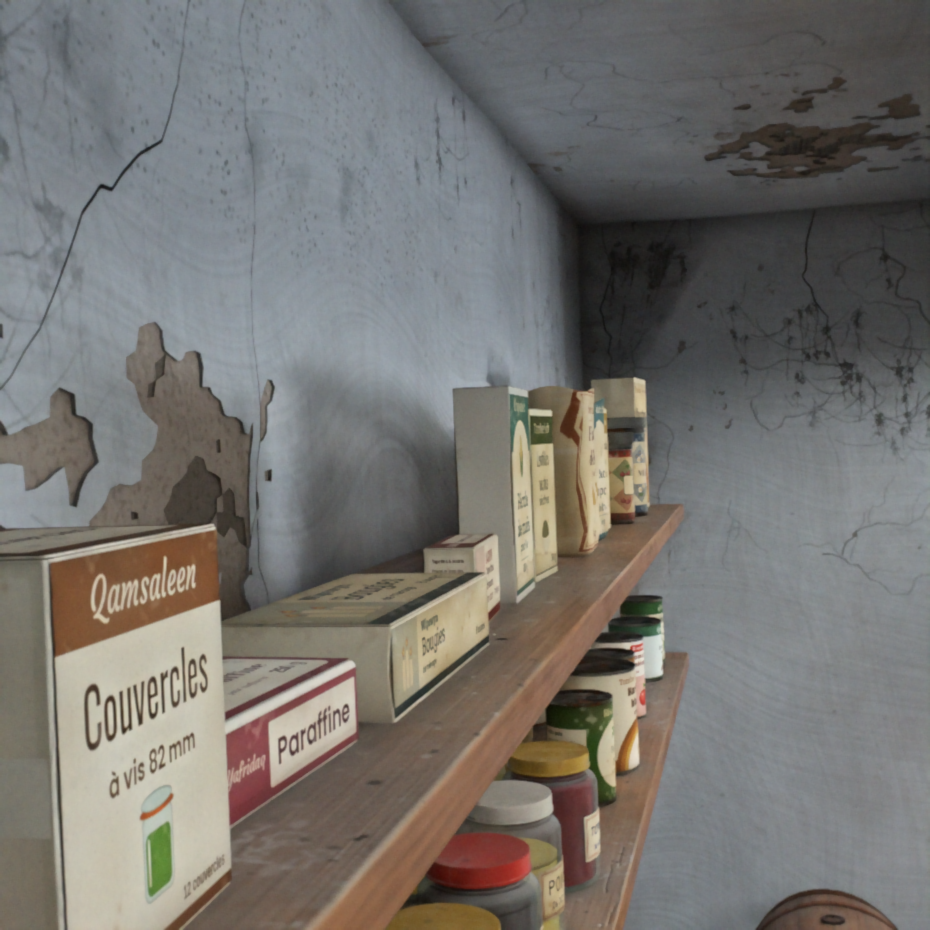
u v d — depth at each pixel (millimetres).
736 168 2341
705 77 1736
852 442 2829
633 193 2568
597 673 1359
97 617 278
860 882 2857
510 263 2077
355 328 1241
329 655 548
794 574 2869
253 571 966
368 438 1269
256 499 974
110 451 754
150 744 302
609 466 1683
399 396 1388
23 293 668
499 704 572
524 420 987
